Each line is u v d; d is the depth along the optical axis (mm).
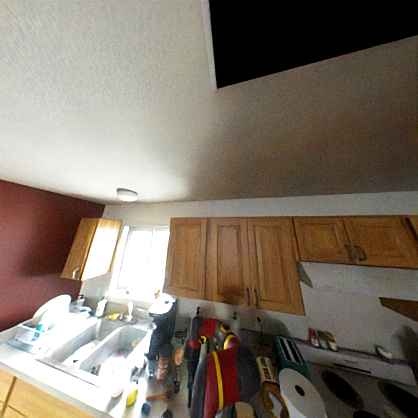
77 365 797
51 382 705
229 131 494
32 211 1181
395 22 201
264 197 1324
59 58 298
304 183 955
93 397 646
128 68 313
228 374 334
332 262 799
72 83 347
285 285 809
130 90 361
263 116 429
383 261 729
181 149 606
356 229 810
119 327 1124
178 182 994
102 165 770
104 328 1186
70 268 1271
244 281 867
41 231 1234
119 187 1137
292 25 206
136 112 426
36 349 896
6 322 1028
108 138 547
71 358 972
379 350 811
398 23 202
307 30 210
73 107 414
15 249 1081
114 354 1029
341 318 925
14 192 1084
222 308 1124
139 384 706
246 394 318
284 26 207
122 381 680
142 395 659
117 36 262
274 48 232
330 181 910
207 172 824
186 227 1102
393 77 317
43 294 1235
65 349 970
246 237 952
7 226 1045
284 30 211
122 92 366
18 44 277
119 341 1094
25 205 1141
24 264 1126
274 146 571
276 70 275
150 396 648
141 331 1103
